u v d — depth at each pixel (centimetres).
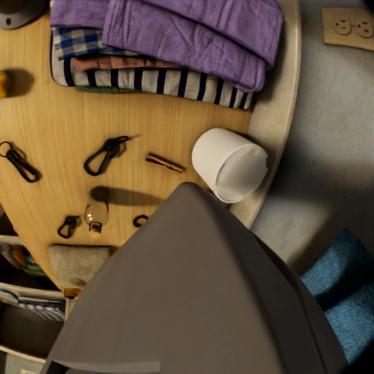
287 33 14.0
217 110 26.5
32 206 29.0
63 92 20.6
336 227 13.6
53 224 32.2
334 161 14.5
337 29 6.6
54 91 20.2
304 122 19.1
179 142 28.4
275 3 9.4
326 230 15.4
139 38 11.2
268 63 13.2
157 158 28.2
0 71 14.8
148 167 29.7
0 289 53.7
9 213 28.6
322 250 15.4
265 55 11.9
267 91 22.4
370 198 8.4
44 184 27.2
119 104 23.4
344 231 8.9
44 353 46.9
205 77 19.6
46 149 24.3
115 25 10.0
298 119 20.2
